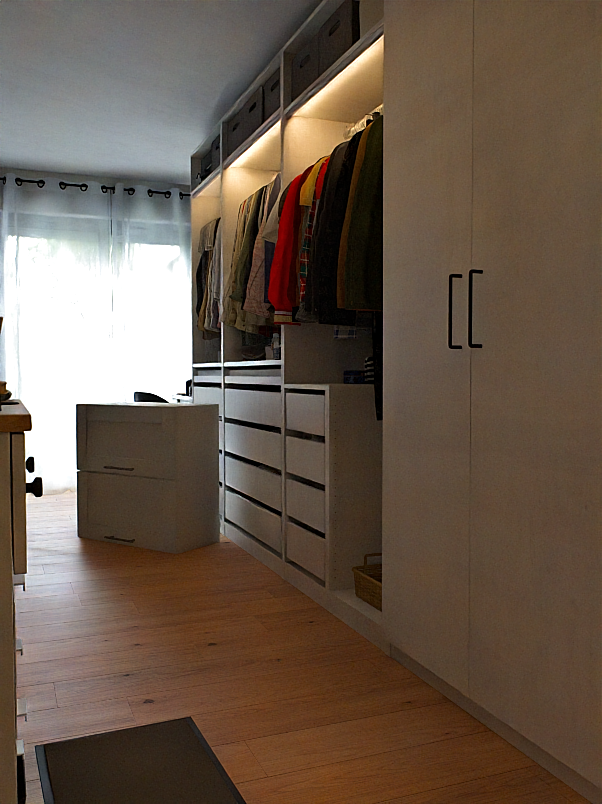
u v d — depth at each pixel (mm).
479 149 1942
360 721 2026
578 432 1624
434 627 2184
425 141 2187
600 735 1578
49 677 2323
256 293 3818
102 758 1816
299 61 3225
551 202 1692
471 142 1974
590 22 1572
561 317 1668
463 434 2030
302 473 3198
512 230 1822
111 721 2028
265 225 3561
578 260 1616
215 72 3952
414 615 2290
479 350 1956
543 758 1786
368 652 2527
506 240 1844
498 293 1877
